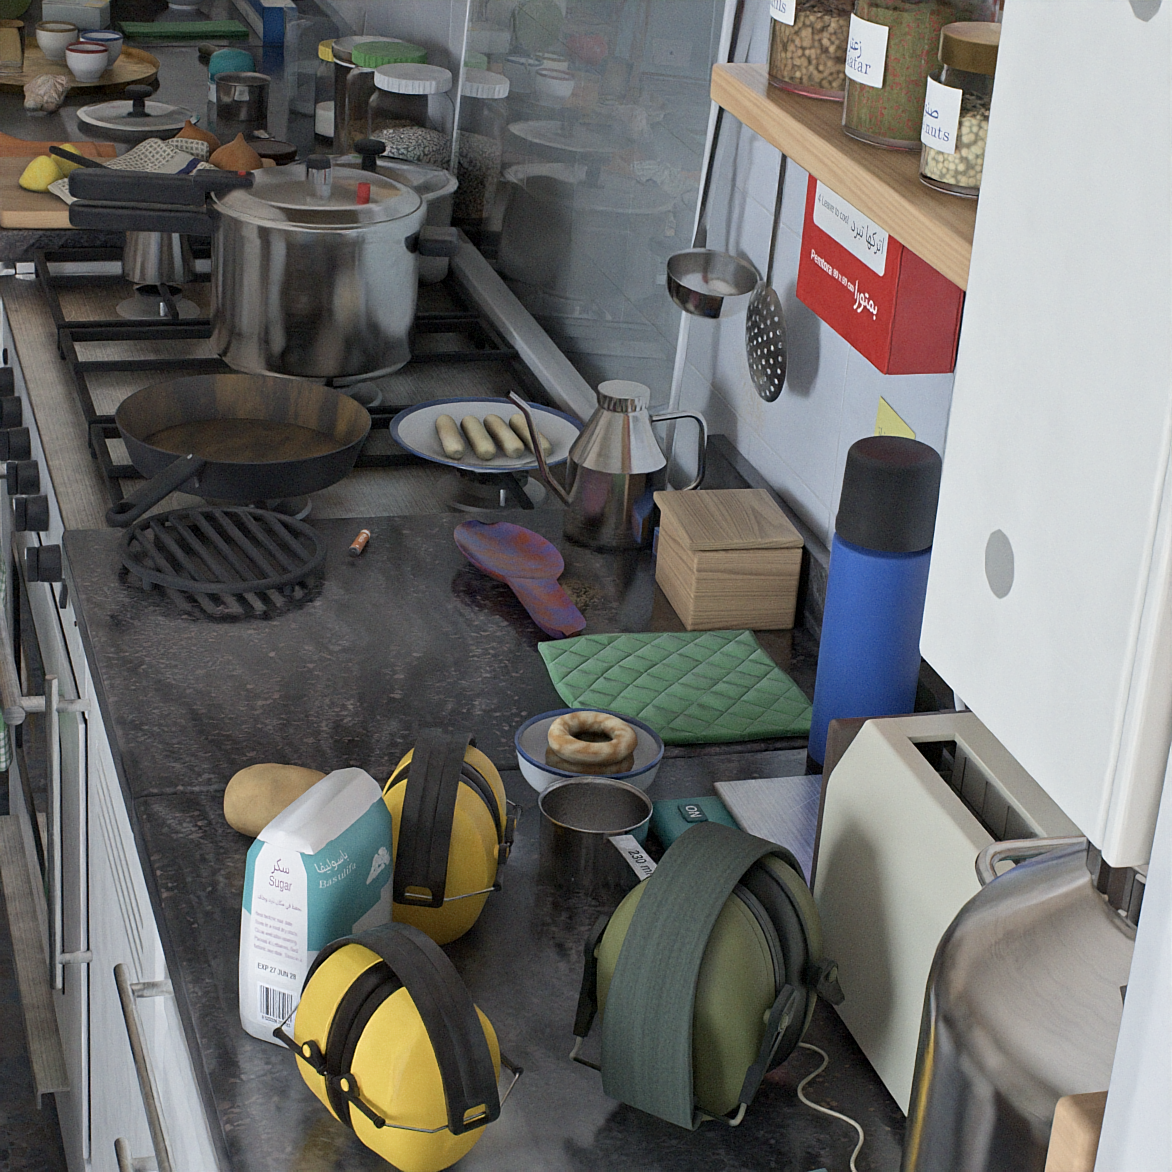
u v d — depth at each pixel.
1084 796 0.553
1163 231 0.509
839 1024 1.689
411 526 2.398
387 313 2.737
